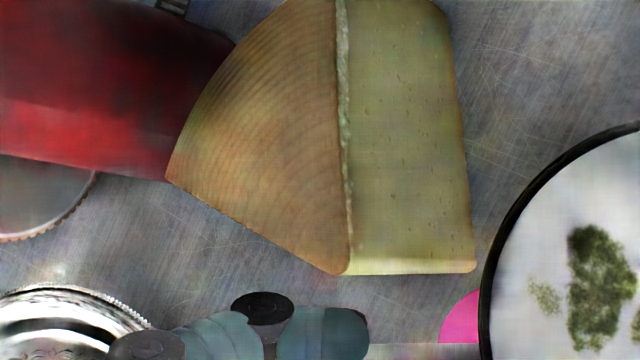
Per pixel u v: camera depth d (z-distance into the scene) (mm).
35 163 509
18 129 339
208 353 189
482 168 344
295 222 291
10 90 324
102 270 470
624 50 317
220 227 423
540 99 333
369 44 307
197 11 453
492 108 345
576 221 170
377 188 295
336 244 280
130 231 461
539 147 331
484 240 339
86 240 481
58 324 444
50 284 445
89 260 478
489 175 342
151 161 394
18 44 320
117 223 468
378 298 365
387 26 318
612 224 164
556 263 170
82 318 432
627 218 163
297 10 302
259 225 301
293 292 392
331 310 203
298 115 295
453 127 343
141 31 370
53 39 332
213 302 420
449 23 362
